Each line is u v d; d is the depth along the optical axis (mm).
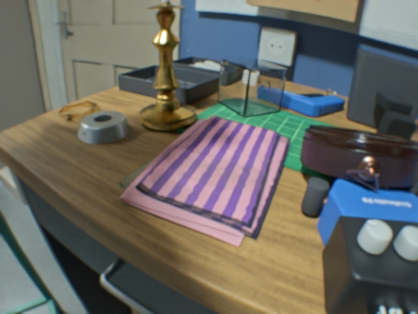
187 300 229
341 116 463
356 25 495
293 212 226
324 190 201
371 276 116
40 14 1024
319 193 203
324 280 158
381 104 360
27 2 1024
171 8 294
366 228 133
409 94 366
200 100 460
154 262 179
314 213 213
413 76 349
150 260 181
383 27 467
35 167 249
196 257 178
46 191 237
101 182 240
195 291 171
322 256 179
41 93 1265
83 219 212
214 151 290
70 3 1048
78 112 384
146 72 543
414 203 180
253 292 156
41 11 1022
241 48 674
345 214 166
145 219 205
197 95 444
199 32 707
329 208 188
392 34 464
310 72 617
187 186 233
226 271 170
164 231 197
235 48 682
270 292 156
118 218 203
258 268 173
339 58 565
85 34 1070
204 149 292
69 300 916
